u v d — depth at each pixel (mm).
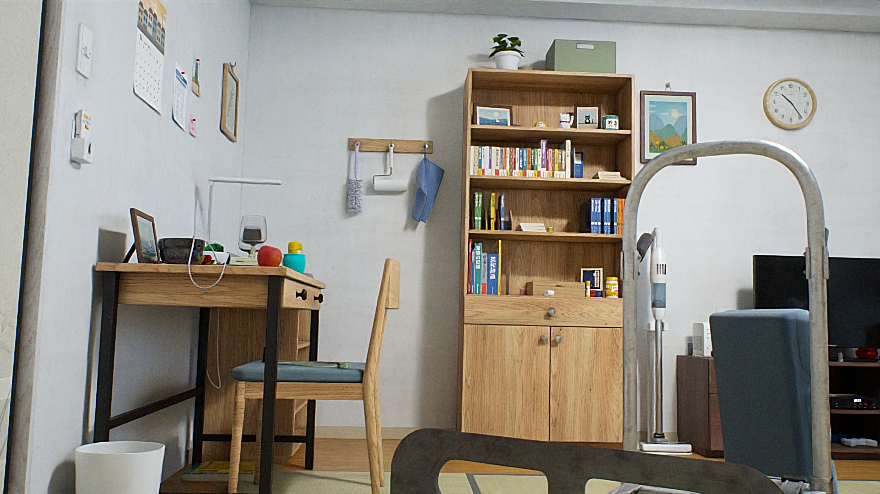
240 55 3588
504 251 3710
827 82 3889
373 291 3669
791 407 1769
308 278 2420
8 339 1597
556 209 3743
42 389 1701
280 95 3740
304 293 2221
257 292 2005
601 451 777
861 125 3876
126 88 2153
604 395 3376
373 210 3707
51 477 1758
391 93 3769
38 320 1657
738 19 3807
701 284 3753
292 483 2616
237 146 3582
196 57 2847
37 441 1685
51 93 1705
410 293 3677
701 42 3876
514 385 3360
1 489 1586
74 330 1858
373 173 3725
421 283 3684
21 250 1640
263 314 3006
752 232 3792
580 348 3391
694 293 3747
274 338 1961
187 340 2842
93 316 1970
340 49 3778
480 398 3347
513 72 3520
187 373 2855
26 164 1650
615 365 3391
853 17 3746
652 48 3860
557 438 3347
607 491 2616
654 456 749
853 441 3371
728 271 3766
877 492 2709
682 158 1644
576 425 3356
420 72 3787
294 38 3771
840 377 3733
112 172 2069
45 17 1721
